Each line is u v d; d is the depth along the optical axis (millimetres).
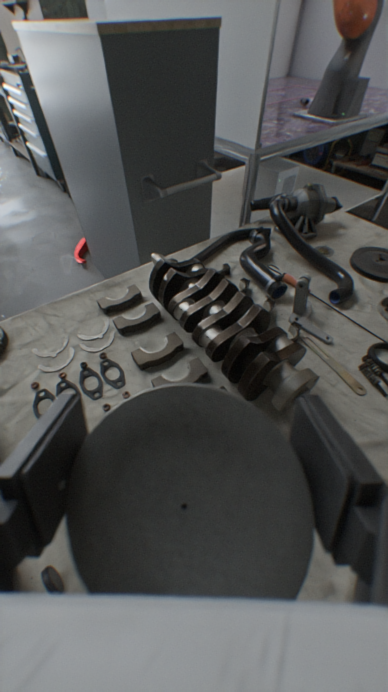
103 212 1235
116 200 1039
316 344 577
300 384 405
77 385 531
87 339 602
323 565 352
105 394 517
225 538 86
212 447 91
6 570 69
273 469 85
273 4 898
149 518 90
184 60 779
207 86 856
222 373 494
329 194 2299
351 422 472
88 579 86
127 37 681
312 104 1500
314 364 550
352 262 759
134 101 772
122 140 816
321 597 333
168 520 89
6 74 2496
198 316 541
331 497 74
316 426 84
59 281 2007
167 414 92
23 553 72
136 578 87
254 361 420
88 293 704
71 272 2074
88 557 87
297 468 84
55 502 84
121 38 676
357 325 614
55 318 650
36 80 1178
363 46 1312
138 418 93
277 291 679
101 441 93
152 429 94
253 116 1136
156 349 583
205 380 532
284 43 2288
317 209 803
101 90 761
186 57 777
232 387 521
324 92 1426
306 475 91
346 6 1187
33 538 76
